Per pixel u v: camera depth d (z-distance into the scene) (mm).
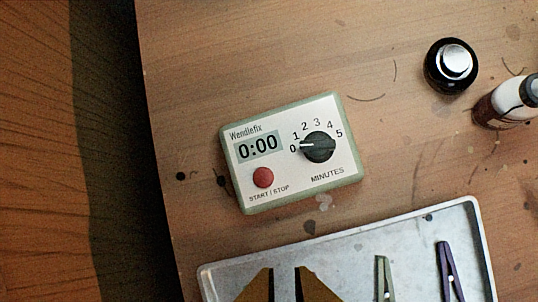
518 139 401
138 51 758
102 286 472
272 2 448
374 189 415
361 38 432
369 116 423
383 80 425
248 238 425
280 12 445
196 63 451
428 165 410
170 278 676
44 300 361
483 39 416
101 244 497
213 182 435
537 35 408
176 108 448
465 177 404
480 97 410
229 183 433
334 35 436
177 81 451
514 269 387
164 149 445
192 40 454
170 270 685
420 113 416
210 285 421
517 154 399
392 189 412
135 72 726
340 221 415
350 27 434
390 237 406
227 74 445
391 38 428
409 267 401
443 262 385
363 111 424
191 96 447
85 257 454
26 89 408
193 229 432
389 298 388
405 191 410
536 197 392
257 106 438
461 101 412
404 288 399
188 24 457
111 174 566
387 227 408
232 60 446
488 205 398
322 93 399
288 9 445
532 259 385
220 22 453
